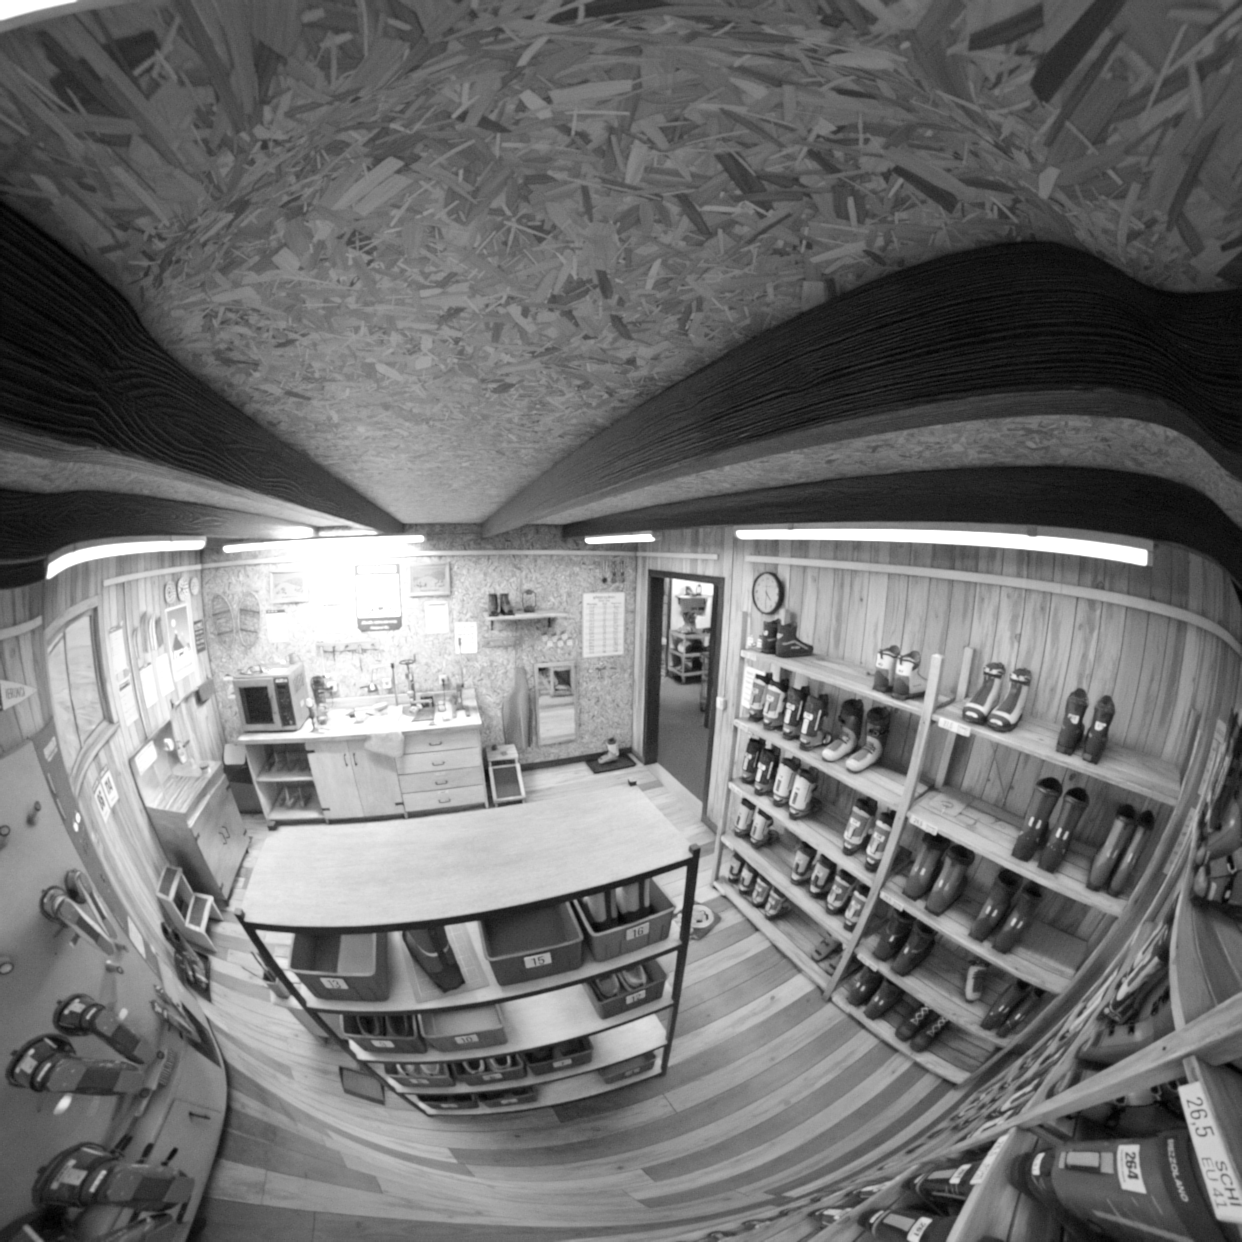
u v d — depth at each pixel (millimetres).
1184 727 514
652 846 1048
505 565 3900
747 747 2487
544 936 1068
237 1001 786
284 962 1116
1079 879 747
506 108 99
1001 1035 664
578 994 1156
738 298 351
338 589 3223
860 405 319
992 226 132
